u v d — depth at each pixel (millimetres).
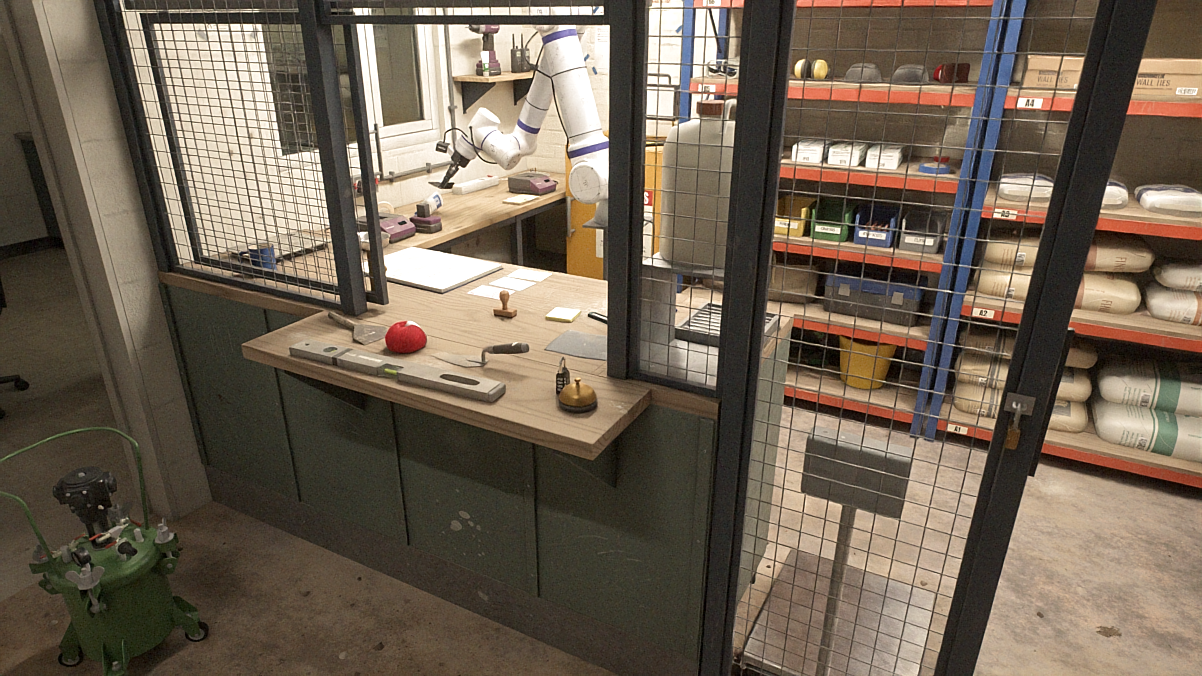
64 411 3531
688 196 1591
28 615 2324
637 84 1497
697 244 1622
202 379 2610
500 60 3919
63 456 3168
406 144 3474
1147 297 2857
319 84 1879
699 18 3569
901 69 2909
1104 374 2999
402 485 2282
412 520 2320
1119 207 2690
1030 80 2689
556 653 2187
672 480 1780
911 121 3291
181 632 2260
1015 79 3055
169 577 2483
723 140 1542
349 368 1807
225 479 2771
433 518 2266
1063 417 3047
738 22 3491
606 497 1900
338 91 1916
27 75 2187
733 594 1839
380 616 2322
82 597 1902
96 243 2336
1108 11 1109
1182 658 2172
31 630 2267
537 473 1987
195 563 2546
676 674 2000
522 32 4039
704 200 1582
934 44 3147
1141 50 1095
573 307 2195
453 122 3660
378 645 2205
